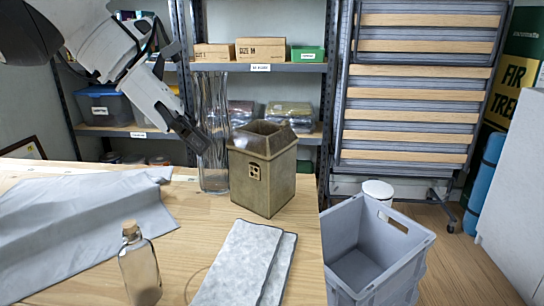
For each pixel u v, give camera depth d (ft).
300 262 1.252
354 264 3.501
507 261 4.088
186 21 5.396
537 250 3.554
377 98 4.523
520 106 3.955
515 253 3.940
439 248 4.871
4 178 1.930
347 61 4.285
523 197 3.844
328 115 4.772
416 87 4.390
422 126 4.614
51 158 5.151
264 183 1.446
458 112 4.463
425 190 6.154
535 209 3.627
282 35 5.309
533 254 3.617
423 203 6.104
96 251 1.301
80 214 1.412
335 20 4.203
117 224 1.479
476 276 4.310
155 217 1.535
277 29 5.278
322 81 5.484
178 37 4.546
